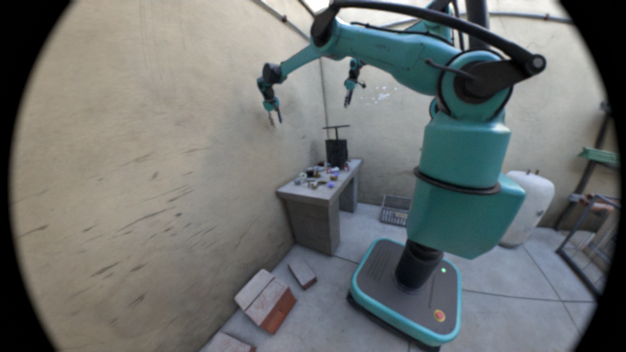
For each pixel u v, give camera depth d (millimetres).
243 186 695
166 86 323
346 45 234
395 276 576
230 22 431
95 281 168
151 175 339
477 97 118
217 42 422
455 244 244
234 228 665
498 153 122
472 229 200
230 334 542
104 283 190
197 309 469
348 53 246
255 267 807
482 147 130
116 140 233
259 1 489
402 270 520
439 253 388
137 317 252
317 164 1289
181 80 360
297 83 962
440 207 237
